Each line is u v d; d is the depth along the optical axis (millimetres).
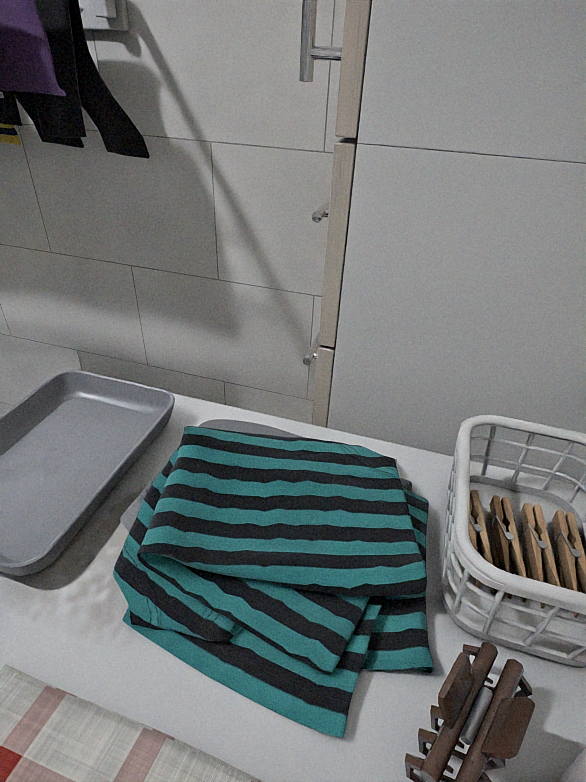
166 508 311
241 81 759
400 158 376
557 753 250
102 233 995
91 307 1116
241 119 791
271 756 244
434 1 318
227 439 364
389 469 369
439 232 397
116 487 386
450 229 394
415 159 373
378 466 372
